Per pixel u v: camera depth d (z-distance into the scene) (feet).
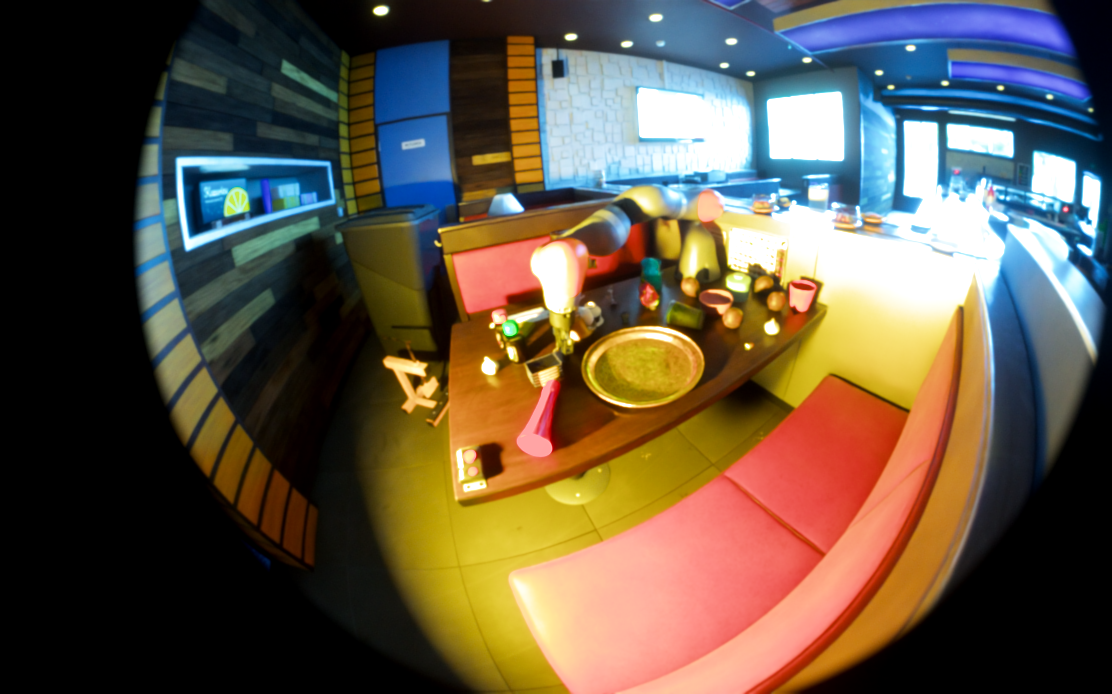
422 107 7.981
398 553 1.357
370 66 6.483
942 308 1.738
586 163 12.655
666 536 1.489
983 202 3.140
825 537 1.064
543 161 11.727
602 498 2.928
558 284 2.331
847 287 2.870
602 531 2.408
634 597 0.945
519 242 5.279
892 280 2.317
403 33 6.206
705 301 3.562
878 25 4.923
